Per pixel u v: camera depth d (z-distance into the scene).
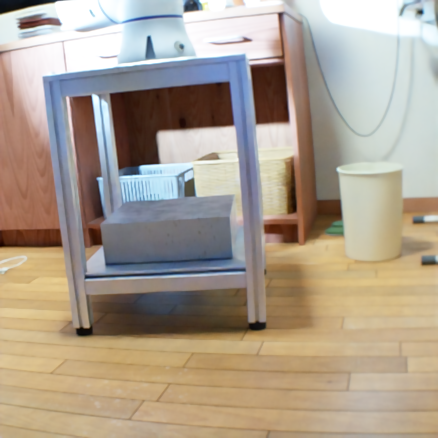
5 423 1.105
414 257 1.749
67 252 1.471
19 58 2.337
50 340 1.501
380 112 2.305
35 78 2.327
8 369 1.353
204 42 2.041
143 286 1.444
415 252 1.796
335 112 2.384
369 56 2.275
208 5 2.367
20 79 2.354
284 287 1.668
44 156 2.381
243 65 1.287
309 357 1.214
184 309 1.606
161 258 1.504
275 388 1.109
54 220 2.421
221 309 1.569
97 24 1.635
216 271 1.415
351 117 2.360
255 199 1.338
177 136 2.675
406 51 2.205
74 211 1.446
